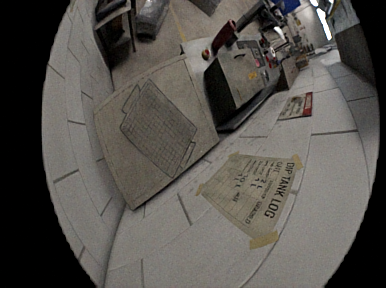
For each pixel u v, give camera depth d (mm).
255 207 200
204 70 891
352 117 108
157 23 1179
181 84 566
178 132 545
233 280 89
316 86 462
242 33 2610
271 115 577
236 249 142
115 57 1115
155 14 1147
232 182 319
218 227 208
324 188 108
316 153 185
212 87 860
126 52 1218
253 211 194
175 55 1656
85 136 301
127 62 1239
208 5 1803
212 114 904
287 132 355
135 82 445
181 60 570
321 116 259
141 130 450
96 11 303
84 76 339
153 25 1159
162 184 483
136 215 362
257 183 257
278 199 178
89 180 238
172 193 436
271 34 3839
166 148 510
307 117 327
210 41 943
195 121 595
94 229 132
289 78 794
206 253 157
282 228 126
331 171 113
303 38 6409
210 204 289
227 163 429
